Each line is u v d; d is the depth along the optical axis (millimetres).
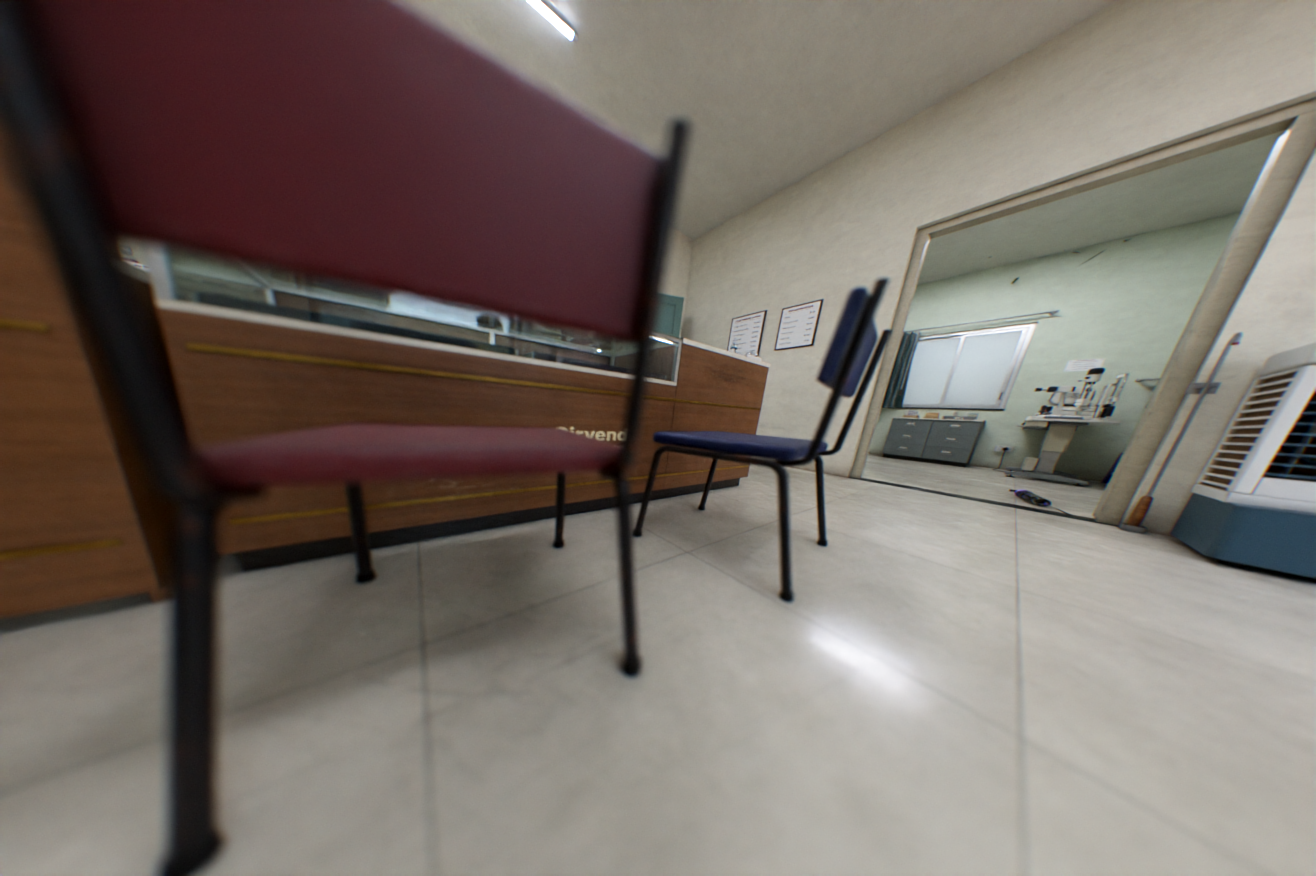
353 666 417
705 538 937
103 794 273
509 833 264
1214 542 989
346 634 472
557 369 873
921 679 457
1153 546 1131
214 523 239
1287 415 930
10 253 370
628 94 1801
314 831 258
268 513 591
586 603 585
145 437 180
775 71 1634
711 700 401
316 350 577
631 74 1693
